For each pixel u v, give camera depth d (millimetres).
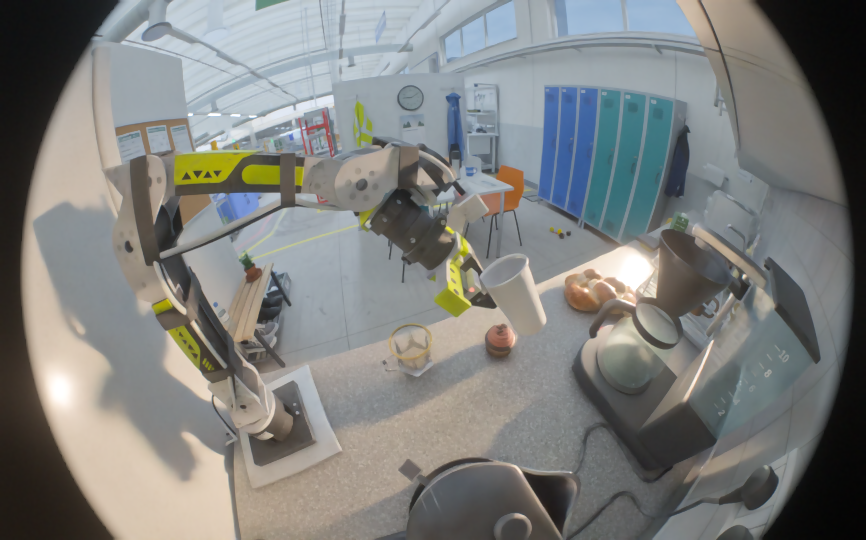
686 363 328
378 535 194
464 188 268
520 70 2977
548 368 411
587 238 2507
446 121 2629
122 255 76
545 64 2473
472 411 363
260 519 170
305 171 173
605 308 321
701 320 399
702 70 627
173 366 217
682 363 332
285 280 2039
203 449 197
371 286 2075
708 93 719
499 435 323
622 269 626
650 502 148
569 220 2900
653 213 1667
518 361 434
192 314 147
